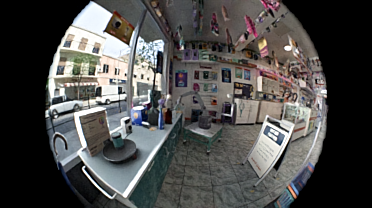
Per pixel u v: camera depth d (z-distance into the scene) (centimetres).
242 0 50.6
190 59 255.3
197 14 122.2
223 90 282.0
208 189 65.0
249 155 88.0
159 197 52.8
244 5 61.8
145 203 29.2
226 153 127.0
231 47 185.3
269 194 29.1
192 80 285.8
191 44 263.4
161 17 122.5
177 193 60.7
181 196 57.1
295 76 195.1
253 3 43.8
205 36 227.2
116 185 20.9
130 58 95.7
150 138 73.1
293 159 50.3
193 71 280.3
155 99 154.3
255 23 88.8
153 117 101.3
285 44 97.4
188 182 76.3
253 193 42.7
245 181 63.9
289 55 128.4
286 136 41.6
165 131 90.4
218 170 92.4
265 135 73.2
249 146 135.7
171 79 284.9
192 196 57.3
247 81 265.5
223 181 73.0
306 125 73.2
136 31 87.4
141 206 24.3
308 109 69.1
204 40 254.5
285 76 214.7
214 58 247.0
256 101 232.3
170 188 66.4
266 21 63.1
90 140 31.6
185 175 87.1
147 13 91.3
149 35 259.3
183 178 82.2
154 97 149.5
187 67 281.6
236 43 224.4
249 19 83.2
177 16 137.4
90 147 30.2
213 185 69.6
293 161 46.7
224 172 87.2
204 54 248.2
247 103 239.4
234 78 270.3
